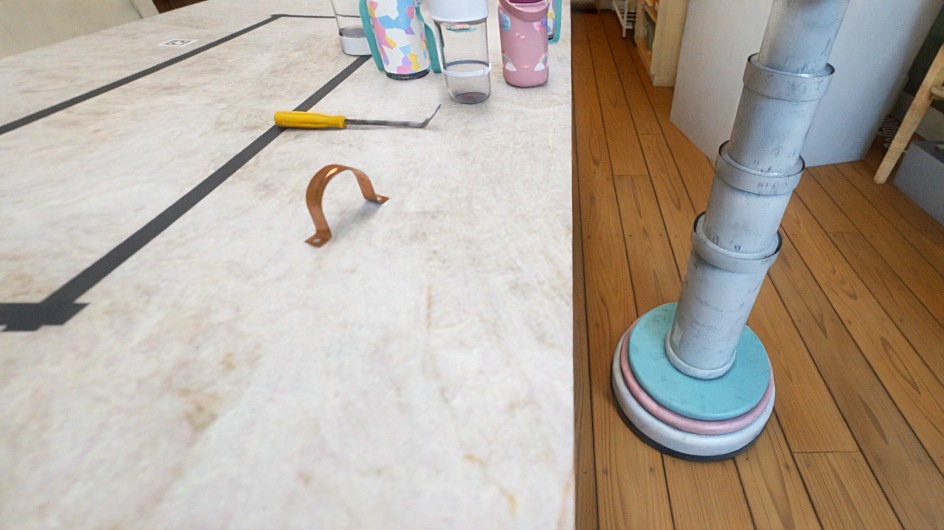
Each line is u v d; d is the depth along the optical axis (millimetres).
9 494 229
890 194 1903
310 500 227
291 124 550
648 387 973
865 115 1966
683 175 1985
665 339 1076
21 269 354
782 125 625
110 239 384
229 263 365
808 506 926
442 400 273
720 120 1965
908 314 1358
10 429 255
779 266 1520
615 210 1759
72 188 443
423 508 225
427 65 719
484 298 341
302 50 815
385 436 254
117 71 696
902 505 933
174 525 219
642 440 1030
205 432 254
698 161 2090
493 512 225
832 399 1124
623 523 893
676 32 2646
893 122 2507
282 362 291
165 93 637
